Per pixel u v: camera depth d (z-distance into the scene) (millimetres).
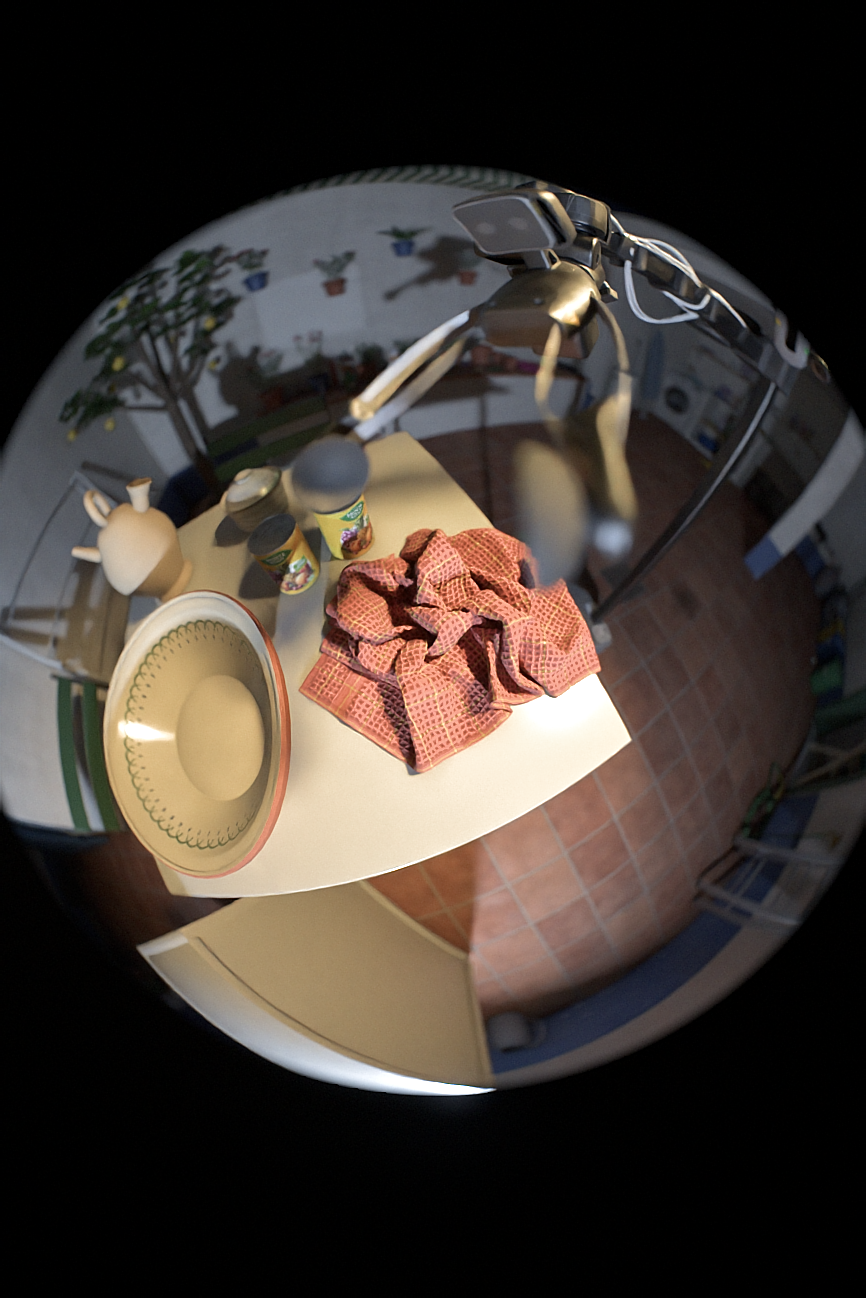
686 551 1383
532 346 92
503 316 78
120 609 776
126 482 826
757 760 803
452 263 760
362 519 380
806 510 631
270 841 259
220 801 265
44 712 229
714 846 659
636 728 971
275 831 266
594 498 57
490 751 315
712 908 383
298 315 860
